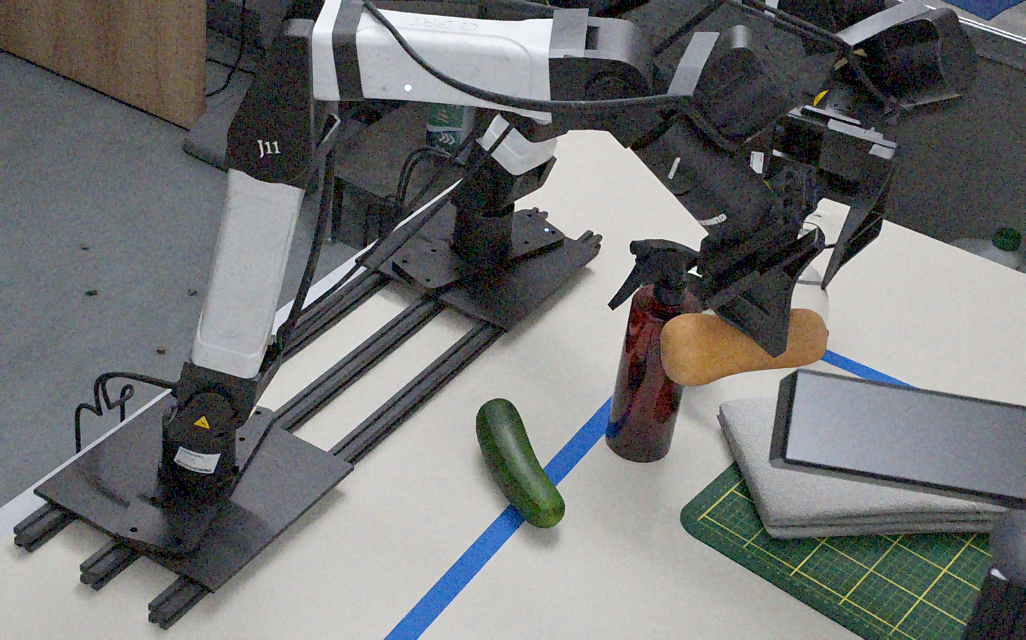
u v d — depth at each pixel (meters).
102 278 3.079
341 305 1.691
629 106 1.136
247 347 1.322
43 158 3.386
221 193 3.367
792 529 1.508
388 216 3.379
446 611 1.389
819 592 1.463
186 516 1.390
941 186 3.123
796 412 0.469
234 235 1.265
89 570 1.354
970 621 0.513
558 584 1.432
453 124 3.139
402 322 1.685
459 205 1.718
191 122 3.524
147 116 3.576
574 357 1.703
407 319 1.685
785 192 1.226
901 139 3.121
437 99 1.181
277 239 1.263
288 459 1.479
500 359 1.684
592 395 1.655
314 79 1.169
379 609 1.381
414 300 1.749
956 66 1.322
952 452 0.468
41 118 3.511
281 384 1.606
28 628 1.319
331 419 1.573
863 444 0.468
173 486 1.416
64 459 2.669
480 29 1.168
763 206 1.211
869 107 1.347
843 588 1.472
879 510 1.511
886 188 1.316
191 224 3.262
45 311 2.976
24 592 1.349
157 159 3.440
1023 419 0.469
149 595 1.362
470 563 1.439
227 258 1.278
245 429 1.490
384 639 1.355
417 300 1.714
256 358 1.328
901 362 1.771
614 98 1.150
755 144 1.322
